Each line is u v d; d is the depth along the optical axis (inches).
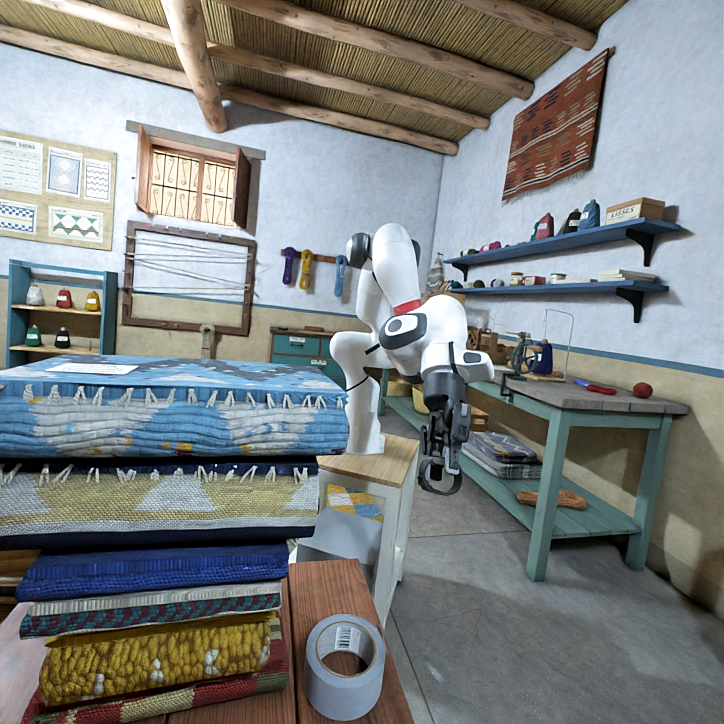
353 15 94.37
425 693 40.10
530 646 47.61
